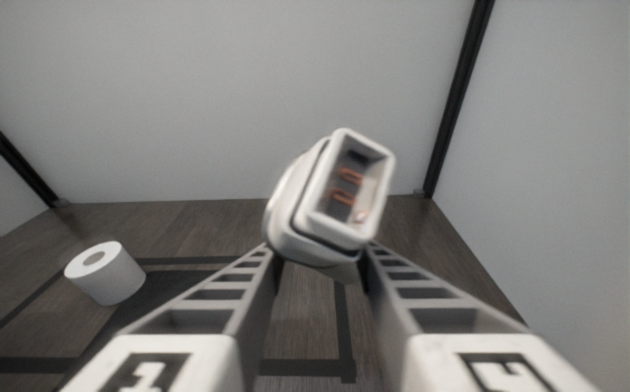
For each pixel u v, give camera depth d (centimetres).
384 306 6.6
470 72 55.4
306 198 5.3
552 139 36.7
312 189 5.4
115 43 56.2
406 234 63.8
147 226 72.4
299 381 36.7
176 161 74.9
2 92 63.5
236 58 57.4
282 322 44.8
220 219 73.7
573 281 34.1
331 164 5.7
